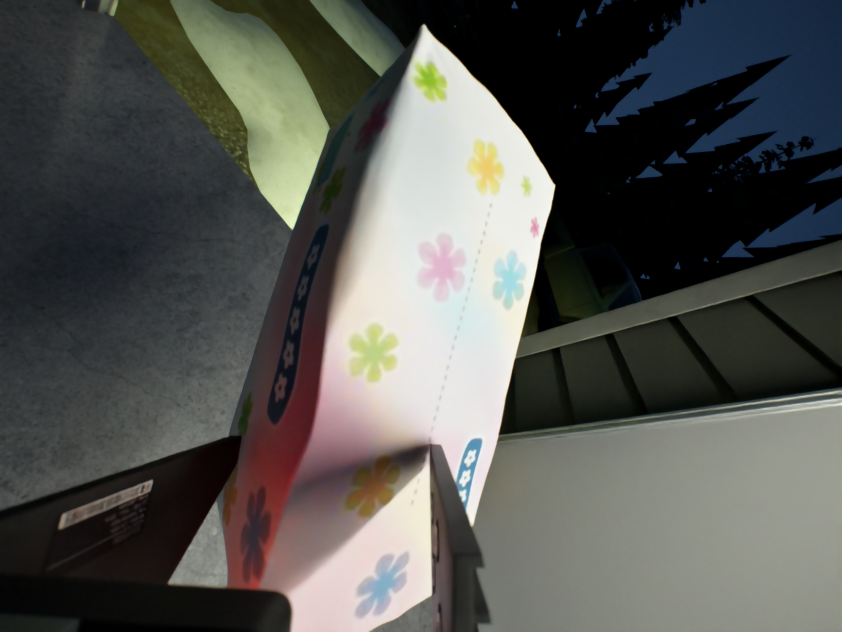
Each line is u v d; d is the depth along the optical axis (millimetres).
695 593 383
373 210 90
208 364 355
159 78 439
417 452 111
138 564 72
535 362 946
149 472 75
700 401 601
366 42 3507
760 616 342
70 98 339
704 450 490
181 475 85
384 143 92
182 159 422
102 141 349
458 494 66
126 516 69
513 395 902
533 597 472
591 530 495
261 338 145
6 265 256
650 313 820
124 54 409
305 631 92
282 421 97
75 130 332
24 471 226
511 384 940
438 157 103
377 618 108
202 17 1546
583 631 413
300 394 95
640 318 827
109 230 324
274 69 1815
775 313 638
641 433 564
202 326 365
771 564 366
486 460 145
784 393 531
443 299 111
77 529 58
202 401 336
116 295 309
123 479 68
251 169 1498
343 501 94
